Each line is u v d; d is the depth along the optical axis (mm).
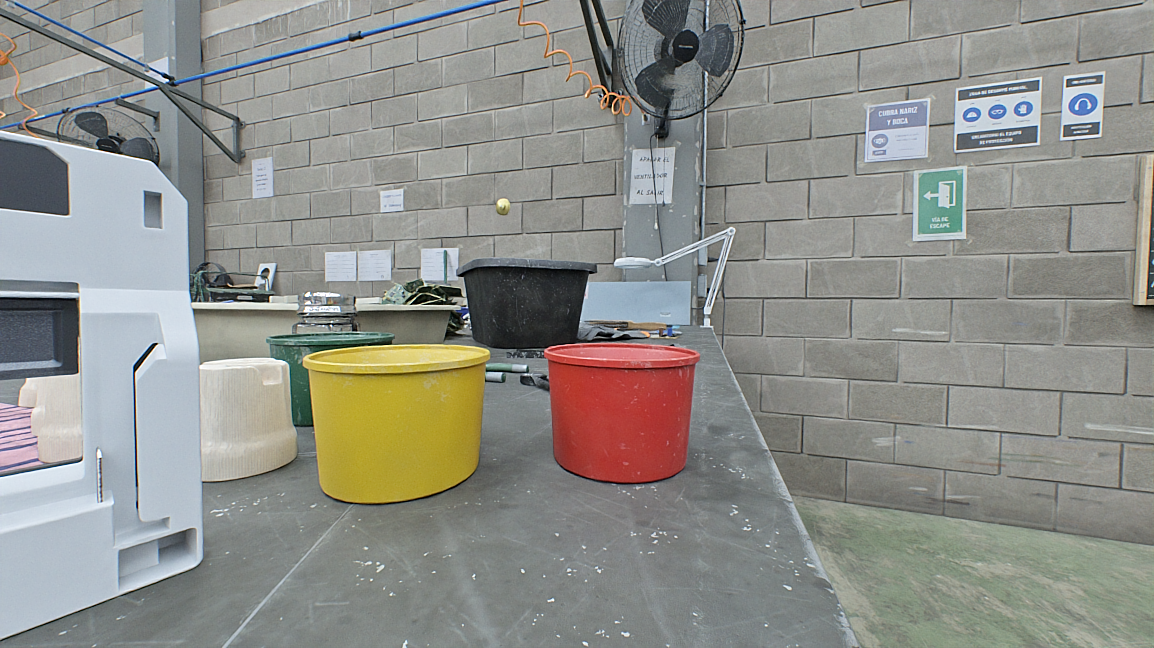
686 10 1589
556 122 2461
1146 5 1647
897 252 1934
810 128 2041
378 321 525
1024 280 1791
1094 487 1739
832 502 2034
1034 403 1790
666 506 172
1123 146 1679
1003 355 1824
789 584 124
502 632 105
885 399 1966
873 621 1259
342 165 2997
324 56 3028
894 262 1938
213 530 151
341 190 3011
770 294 2113
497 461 220
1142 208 1652
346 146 2982
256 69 3252
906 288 1927
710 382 463
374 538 146
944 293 1882
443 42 2696
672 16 1554
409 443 171
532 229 2528
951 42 1848
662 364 187
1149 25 1646
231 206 3387
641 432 190
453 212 2706
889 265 1945
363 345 291
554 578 126
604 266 2390
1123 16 1669
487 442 251
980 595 1379
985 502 1855
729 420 306
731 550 141
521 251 2558
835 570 1503
